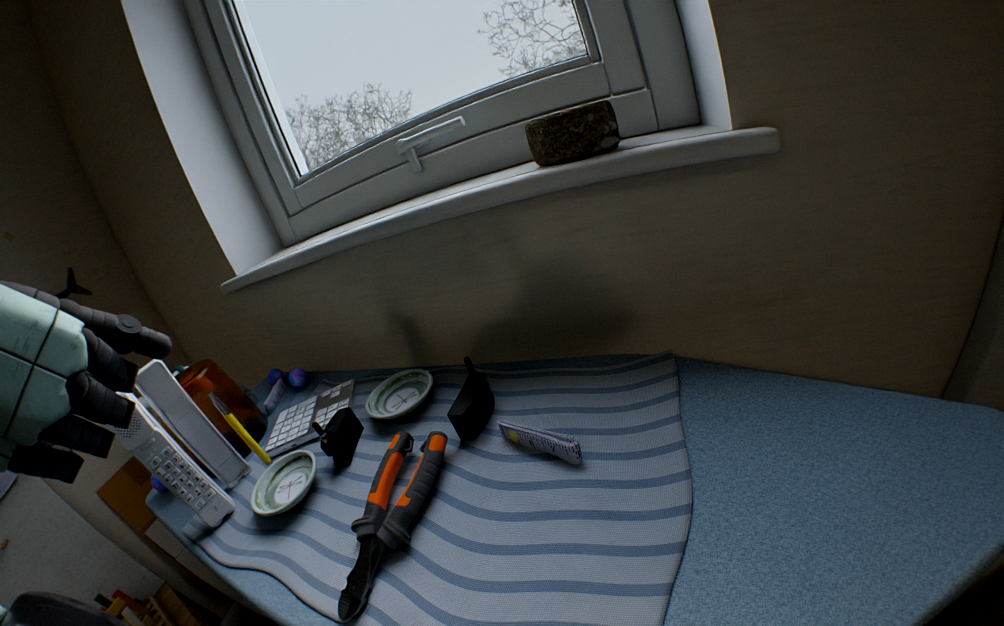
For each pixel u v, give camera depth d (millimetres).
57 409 90
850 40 203
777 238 335
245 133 631
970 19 130
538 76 461
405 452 350
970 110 175
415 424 411
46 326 90
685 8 310
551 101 467
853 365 373
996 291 225
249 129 631
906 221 264
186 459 313
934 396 341
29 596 92
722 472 238
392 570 249
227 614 915
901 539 134
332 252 496
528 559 231
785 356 403
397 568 250
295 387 602
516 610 199
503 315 508
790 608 140
